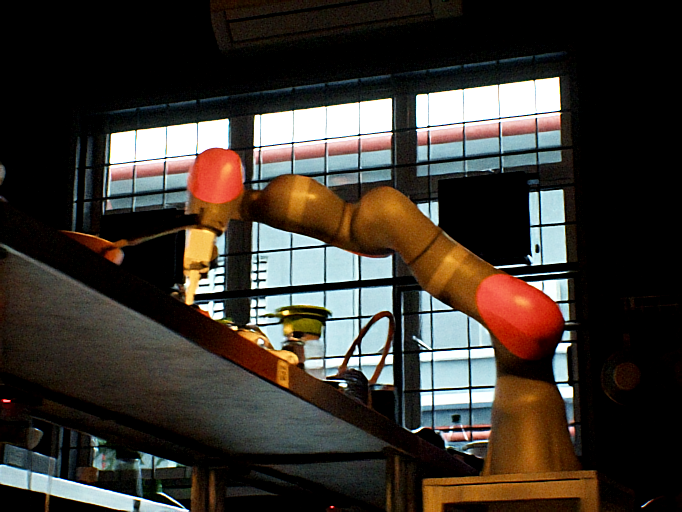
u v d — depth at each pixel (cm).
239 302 580.3
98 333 214.4
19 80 637.7
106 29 629.7
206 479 339.5
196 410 279.5
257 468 354.1
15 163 625.9
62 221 609.4
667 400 504.5
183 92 601.6
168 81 611.3
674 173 526.5
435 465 343.2
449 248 320.1
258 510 543.7
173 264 565.4
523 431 305.2
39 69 635.7
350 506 449.2
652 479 498.6
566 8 559.3
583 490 286.6
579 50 552.6
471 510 317.7
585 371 512.1
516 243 520.4
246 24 585.9
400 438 315.2
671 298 514.0
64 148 619.5
